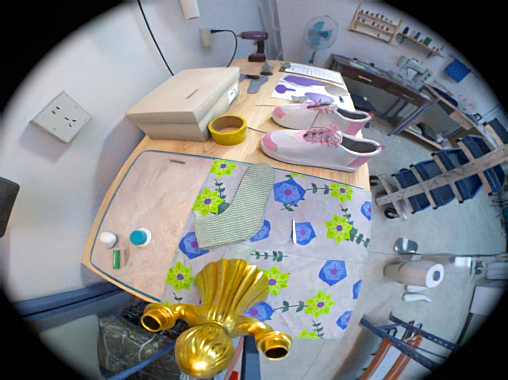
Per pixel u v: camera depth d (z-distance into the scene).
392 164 1.282
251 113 0.373
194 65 0.384
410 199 0.806
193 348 0.059
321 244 0.251
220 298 0.141
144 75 0.245
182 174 0.300
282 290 0.223
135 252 0.240
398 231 1.026
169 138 0.330
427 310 0.711
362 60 0.916
